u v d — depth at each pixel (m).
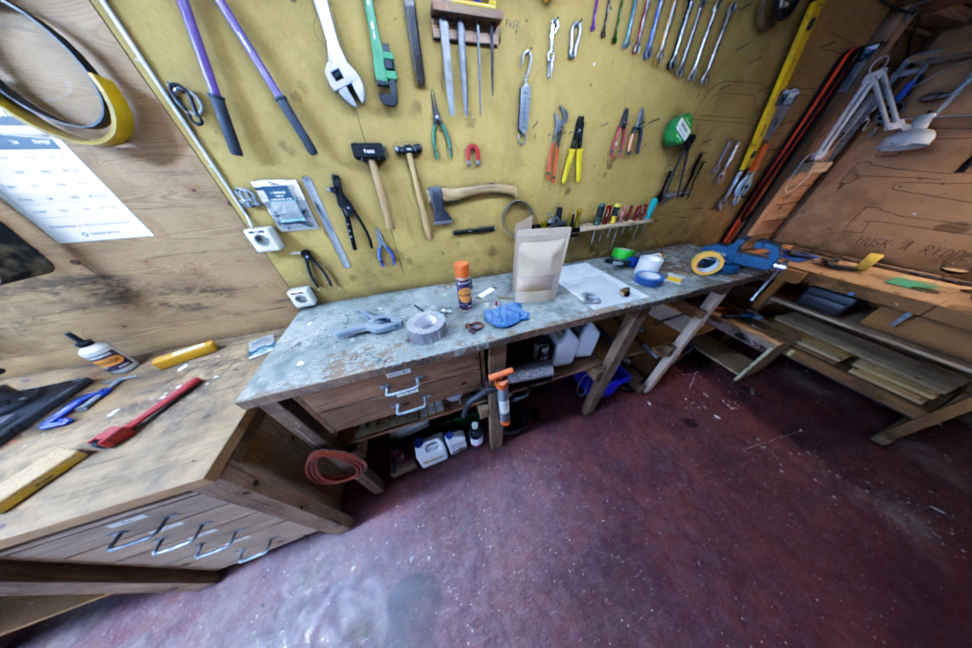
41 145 0.509
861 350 1.434
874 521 1.018
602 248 1.254
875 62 1.084
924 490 1.106
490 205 0.914
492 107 0.729
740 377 1.637
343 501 1.127
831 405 1.491
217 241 0.707
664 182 1.123
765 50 0.900
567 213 1.050
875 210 1.486
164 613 0.854
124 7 0.449
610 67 0.767
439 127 0.716
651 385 1.538
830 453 1.253
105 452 0.537
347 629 0.815
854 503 1.072
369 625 0.821
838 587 0.866
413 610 0.846
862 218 1.535
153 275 0.706
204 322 0.832
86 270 0.652
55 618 0.851
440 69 0.641
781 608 0.829
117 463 0.516
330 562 0.954
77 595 0.773
